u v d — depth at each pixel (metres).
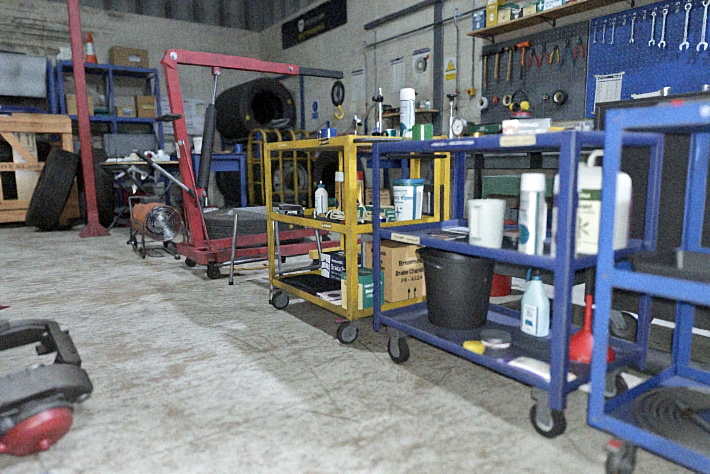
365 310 2.087
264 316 2.549
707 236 1.768
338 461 1.302
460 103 5.371
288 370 1.879
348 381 1.777
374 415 1.536
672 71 3.638
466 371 1.848
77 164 5.956
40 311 2.694
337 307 2.134
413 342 2.152
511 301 2.757
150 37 8.187
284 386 1.745
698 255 1.226
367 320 2.461
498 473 1.243
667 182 1.859
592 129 2.140
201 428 1.475
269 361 1.968
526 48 4.614
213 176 9.059
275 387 1.738
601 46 4.044
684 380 1.447
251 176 7.626
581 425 1.461
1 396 1.325
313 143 2.166
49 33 7.389
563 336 1.265
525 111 4.689
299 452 1.345
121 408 1.603
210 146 3.510
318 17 7.496
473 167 4.438
